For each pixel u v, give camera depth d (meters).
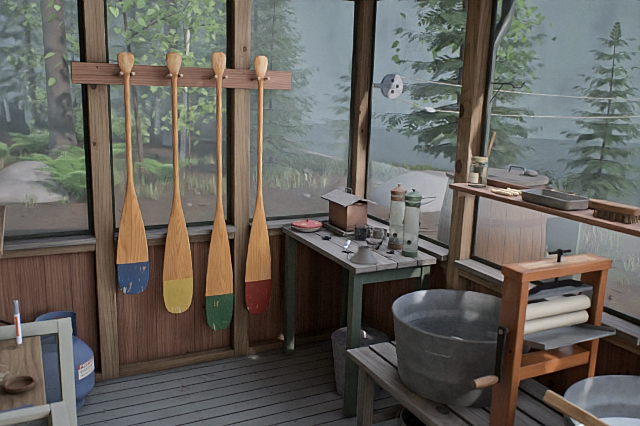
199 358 3.435
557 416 2.128
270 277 3.451
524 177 3.147
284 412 2.957
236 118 3.249
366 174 3.678
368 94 3.587
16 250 2.888
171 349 3.419
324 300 3.822
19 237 2.941
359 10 3.503
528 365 1.880
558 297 2.353
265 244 3.392
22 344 1.831
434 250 2.985
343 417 2.928
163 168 9.403
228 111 3.287
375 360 2.520
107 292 3.124
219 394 3.108
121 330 3.267
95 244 3.050
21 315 3.023
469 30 2.671
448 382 2.148
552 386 2.464
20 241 2.908
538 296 1.862
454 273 2.877
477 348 2.083
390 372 2.417
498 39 3.015
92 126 2.930
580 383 1.806
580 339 1.846
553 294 1.892
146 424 2.815
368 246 2.833
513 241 3.016
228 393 3.121
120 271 3.056
